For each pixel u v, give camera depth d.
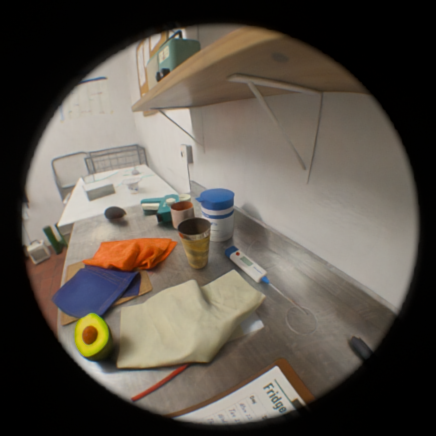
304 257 0.409
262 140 0.443
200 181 0.852
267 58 0.136
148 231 0.608
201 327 0.281
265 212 0.517
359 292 0.307
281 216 0.467
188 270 0.446
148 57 0.955
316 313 0.331
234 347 0.286
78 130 1.705
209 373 0.251
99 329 0.271
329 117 0.287
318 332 0.298
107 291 0.372
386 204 0.251
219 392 0.227
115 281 0.391
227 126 0.547
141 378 0.240
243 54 0.128
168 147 1.131
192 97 0.383
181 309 0.320
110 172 1.521
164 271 0.445
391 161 0.225
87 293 0.366
